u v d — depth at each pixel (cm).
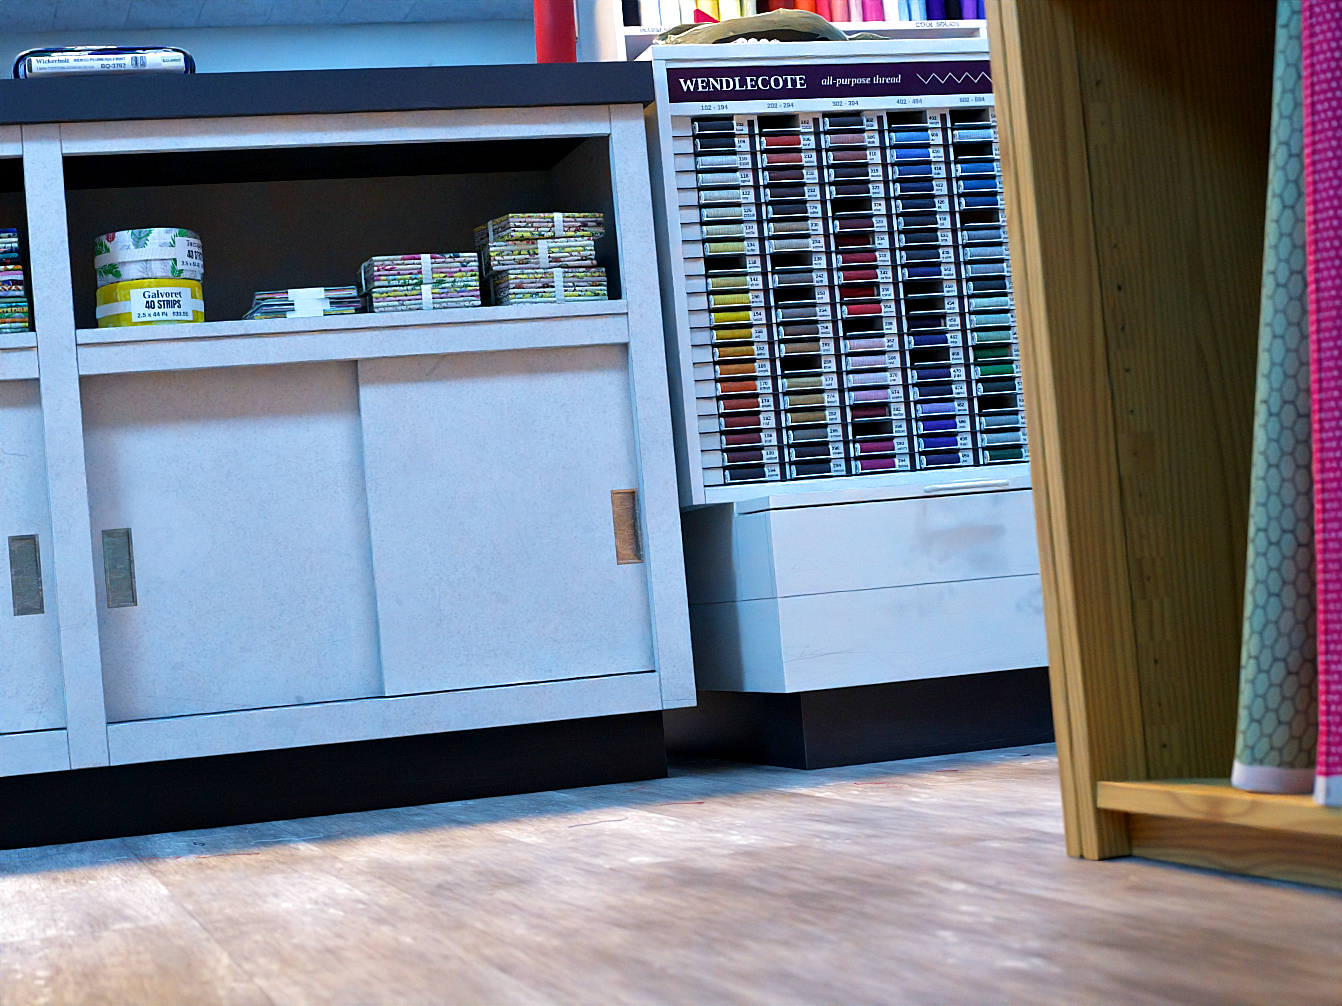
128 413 302.0
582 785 316.2
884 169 332.1
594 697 311.3
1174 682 192.3
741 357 323.5
